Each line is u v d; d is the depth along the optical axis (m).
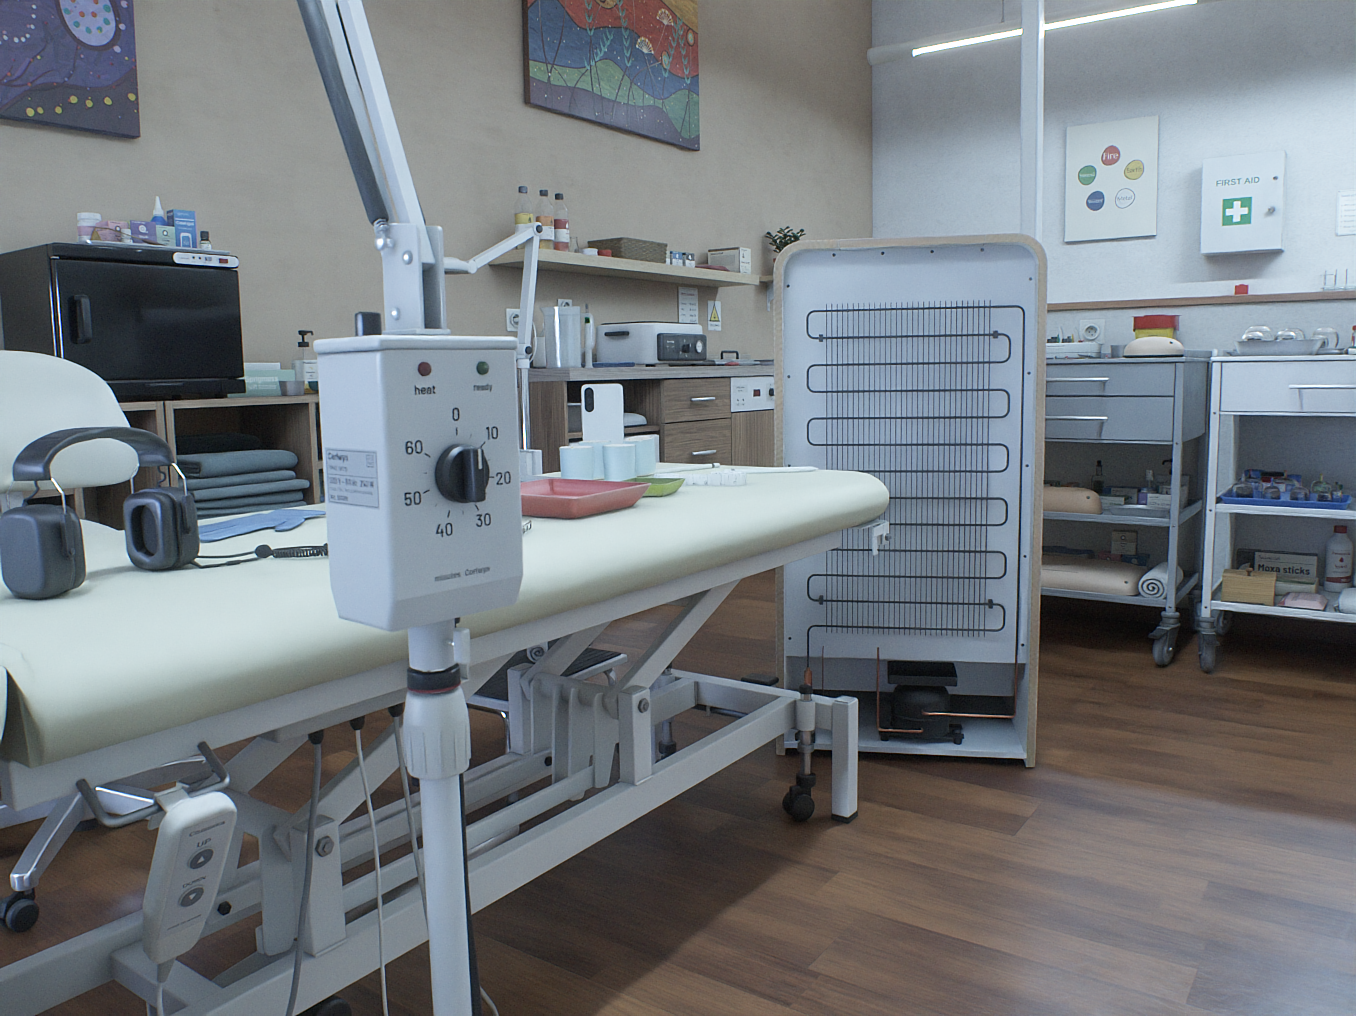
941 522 2.195
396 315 0.626
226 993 1.041
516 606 1.076
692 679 2.110
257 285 2.937
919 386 2.170
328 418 0.617
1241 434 3.177
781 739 2.279
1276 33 4.871
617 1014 1.367
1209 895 1.632
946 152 5.877
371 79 0.632
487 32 3.593
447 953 0.670
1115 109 5.333
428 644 0.642
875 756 2.273
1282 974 1.408
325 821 1.118
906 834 1.886
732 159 4.905
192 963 1.495
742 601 3.833
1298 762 2.166
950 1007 1.364
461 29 3.496
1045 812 1.963
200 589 0.915
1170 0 4.062
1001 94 5.662
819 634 2.276
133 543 1.005
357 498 0.604
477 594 0.641
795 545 1.678
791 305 2.200
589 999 1.401
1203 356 3.038
